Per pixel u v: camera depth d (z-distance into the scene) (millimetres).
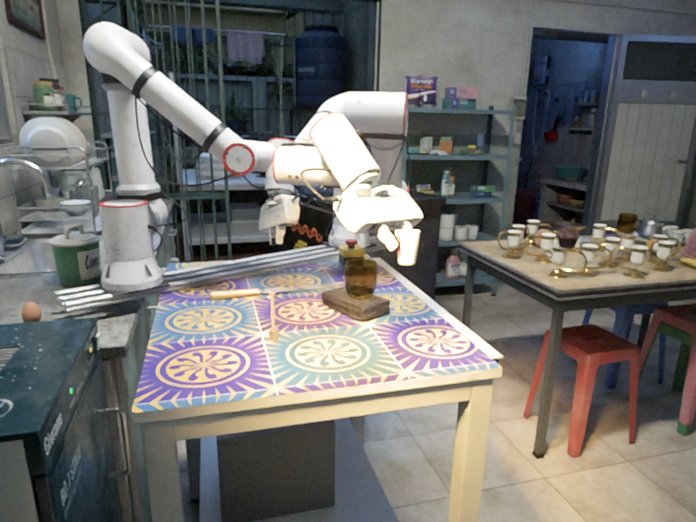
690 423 2291
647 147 4405
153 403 837
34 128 1976
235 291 1336
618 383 2763
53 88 2445
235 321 1182
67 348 926
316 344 1070
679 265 2243
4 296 1420
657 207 4567
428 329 1160
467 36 3818
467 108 3711
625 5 4097
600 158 4452
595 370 2076
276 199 1346
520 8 3872
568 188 6285
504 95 4032
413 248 893
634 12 4148
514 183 4275
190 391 876
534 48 6991
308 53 6152
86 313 1312
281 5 6529
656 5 4186
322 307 1282
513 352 3110
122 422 1110
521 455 2144
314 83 6226
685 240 2714
